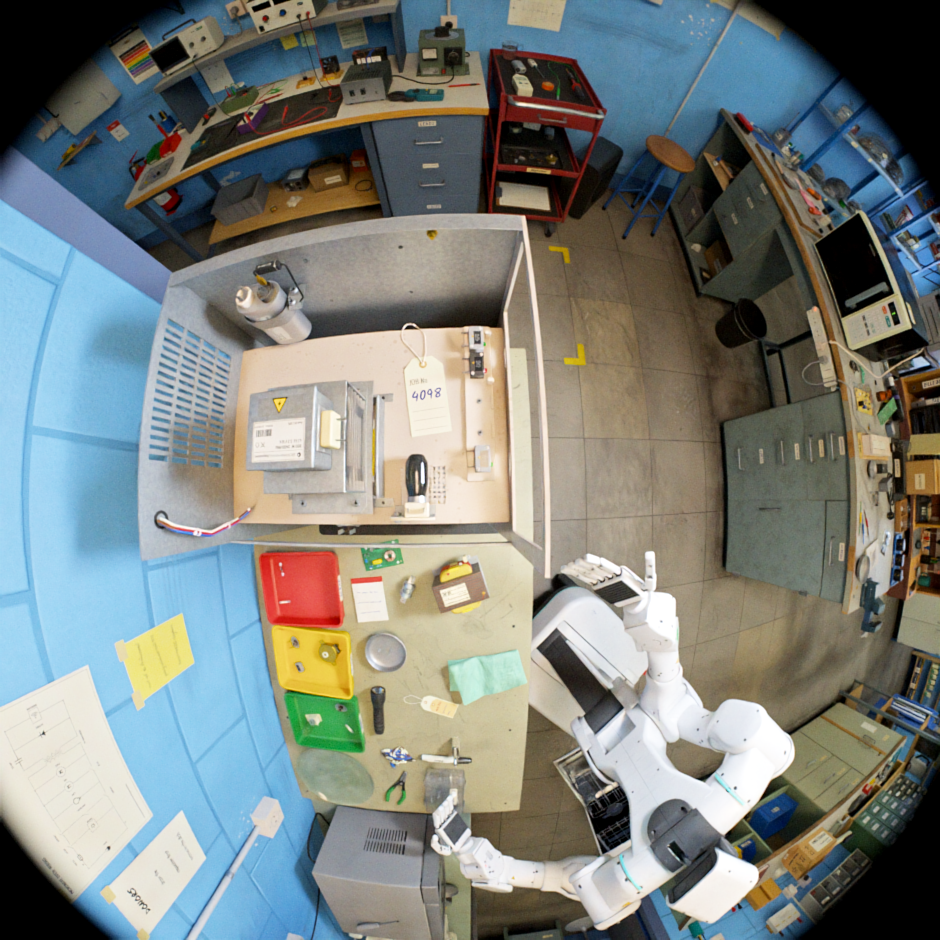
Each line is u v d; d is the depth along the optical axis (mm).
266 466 208
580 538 1497
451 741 686
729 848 215
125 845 153
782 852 574
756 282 1199
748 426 1234
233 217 1318
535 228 1538
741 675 1472
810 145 607
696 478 1504
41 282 150
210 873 264
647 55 589
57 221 141
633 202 1502
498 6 493
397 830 636
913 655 1421
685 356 1520
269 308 257
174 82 430
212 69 537
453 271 277
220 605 550
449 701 689
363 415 309
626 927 1142
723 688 1470
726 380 1518
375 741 686
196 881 225
